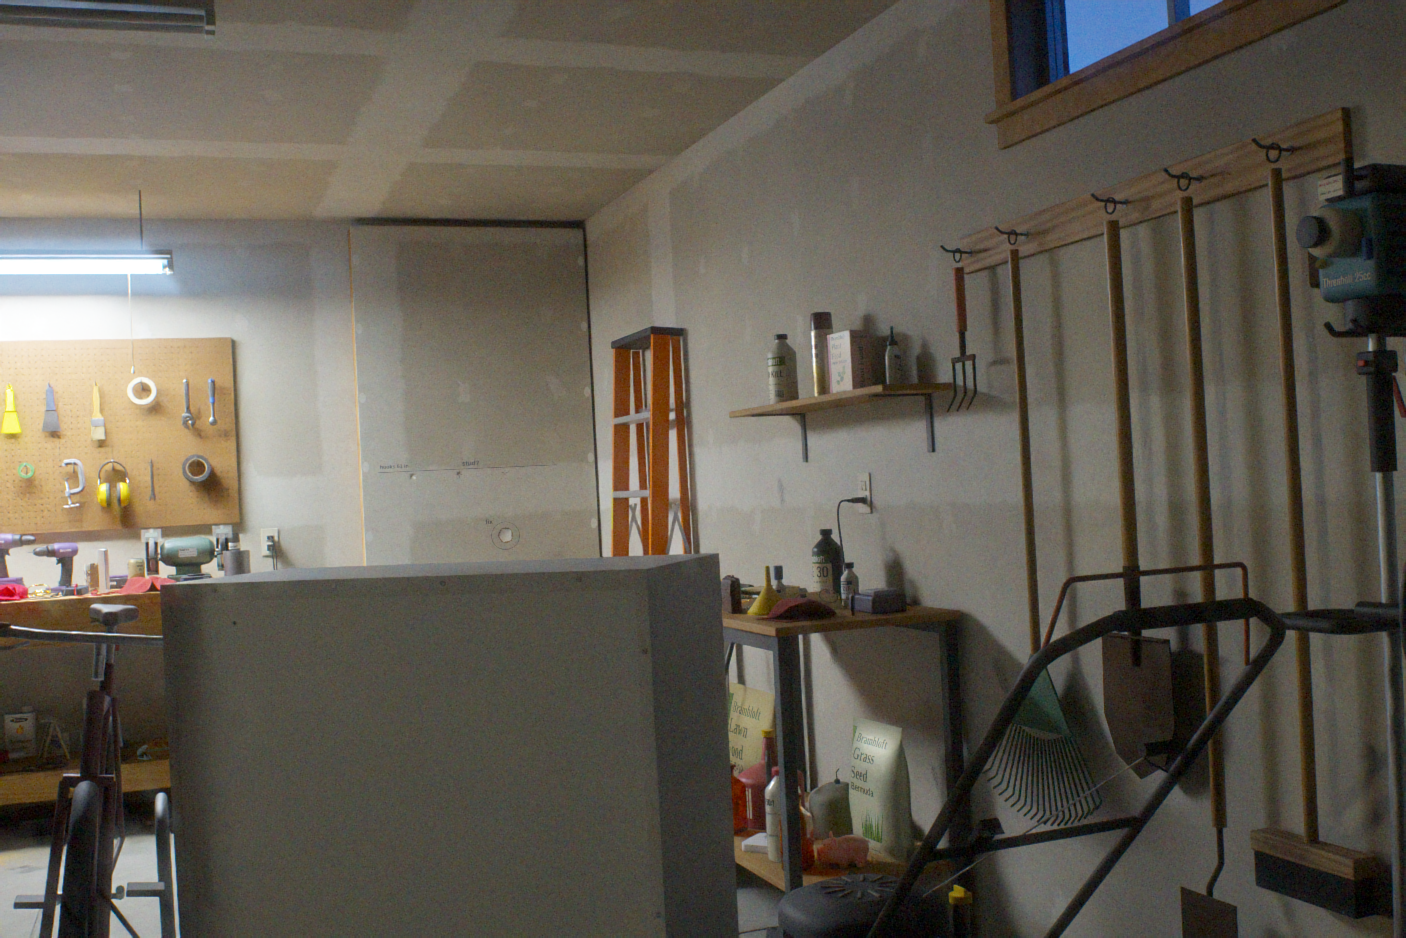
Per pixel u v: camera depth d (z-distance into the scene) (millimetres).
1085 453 2997
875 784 3545
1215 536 2631
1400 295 2076
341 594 2306
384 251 6074
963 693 3507
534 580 2203
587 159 5232
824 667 4255
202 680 2389
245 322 5958
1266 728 2524
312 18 3540
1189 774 2726
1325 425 2364
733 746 4650
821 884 2805
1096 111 2906
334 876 2314
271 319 5997
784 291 4406
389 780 2282
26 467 5584
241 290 5956
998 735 1903
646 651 2146
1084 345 2983
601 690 2172
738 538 4852
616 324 6038
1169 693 2686
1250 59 2485
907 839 3506
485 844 2231
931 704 3659
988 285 3320
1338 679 2360
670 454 5466
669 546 5224
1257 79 2472
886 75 3732
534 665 2205
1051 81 3169
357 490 6104
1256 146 2458
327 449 6064
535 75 4141
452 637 2247
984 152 3309
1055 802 3060
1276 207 2360
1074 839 3091
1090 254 2949
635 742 2155
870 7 3688
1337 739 2366
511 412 6252
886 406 3818
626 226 5851
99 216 5729
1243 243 2526
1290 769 2472
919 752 3729
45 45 3610
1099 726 2991
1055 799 3061
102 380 5725
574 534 6337
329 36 3686
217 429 5880
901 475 3757
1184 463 2704
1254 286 2506
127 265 5241
